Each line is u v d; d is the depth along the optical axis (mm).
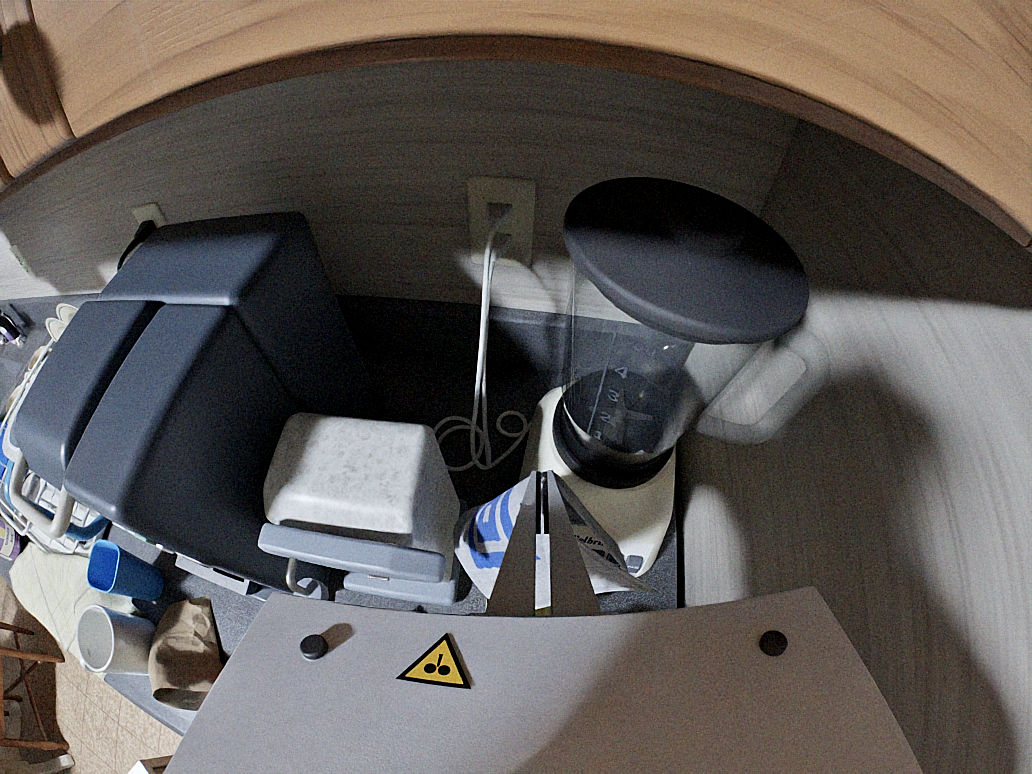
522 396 566
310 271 318
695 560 431
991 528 95
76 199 364
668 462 368
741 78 53
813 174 255
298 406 340
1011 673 56
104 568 309
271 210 417
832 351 242
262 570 279
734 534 354
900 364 173
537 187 378
